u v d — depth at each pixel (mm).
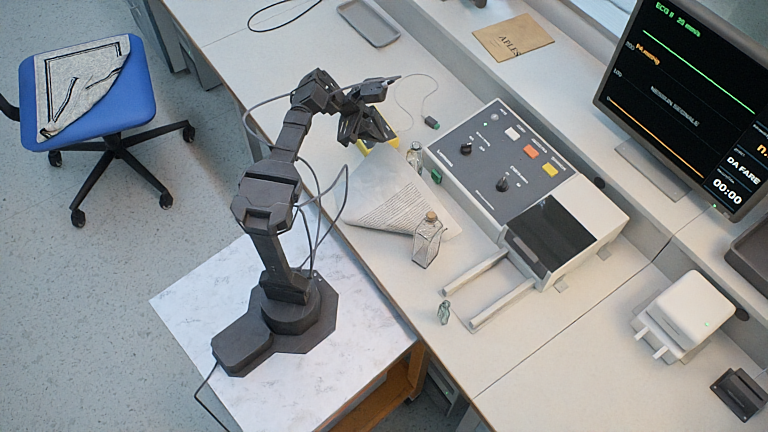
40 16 2898
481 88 1557
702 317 1136
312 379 1247
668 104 1164
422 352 1451
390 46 1701
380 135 1263
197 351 1277
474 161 1387
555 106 1395
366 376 1252
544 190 1332
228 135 2494
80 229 2238
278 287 1189
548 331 1239
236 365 1213
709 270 1173
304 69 1647
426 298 1278
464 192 1354
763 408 1154
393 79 1125
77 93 1952
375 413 1670
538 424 1137
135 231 2236
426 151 1417
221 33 1725
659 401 1162
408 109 1571
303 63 1660
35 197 2315
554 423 1138
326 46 1698
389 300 1304
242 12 1776
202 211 2288
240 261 1396
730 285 1146
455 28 1539
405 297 1278
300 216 1466
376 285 1367
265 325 1254
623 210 1323
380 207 1335
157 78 2671
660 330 1187
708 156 1144
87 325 2031
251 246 1418
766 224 1219
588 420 1141
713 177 1158
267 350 1271
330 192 1424
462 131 1430
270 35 1721
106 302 2078
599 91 1306
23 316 2045
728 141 1088
